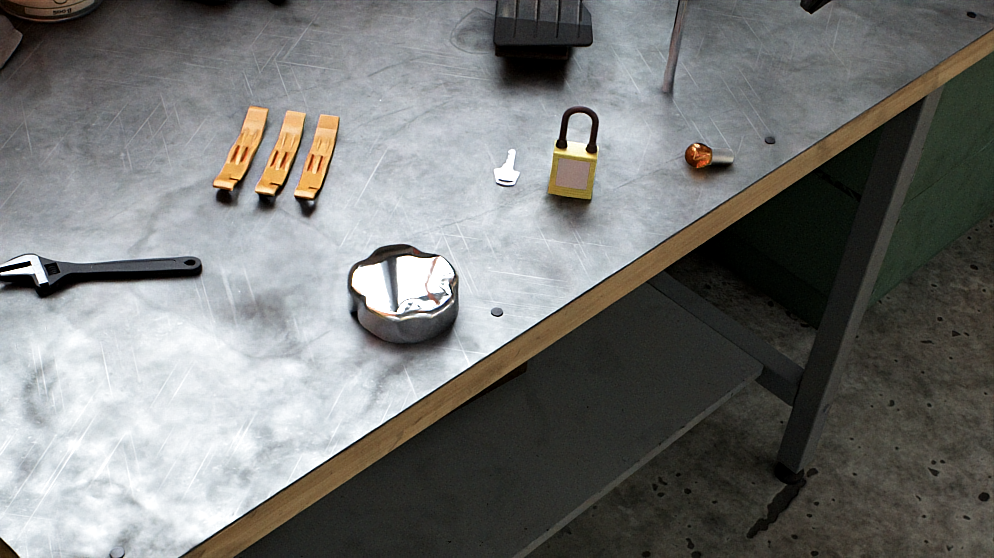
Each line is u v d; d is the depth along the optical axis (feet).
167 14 4.737
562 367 6.820
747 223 7.902
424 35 4.852
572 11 4.730
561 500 6.309
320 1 4.899
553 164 4.335
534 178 4.449
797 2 5.305
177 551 3.397
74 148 4.253
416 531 6.094
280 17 4.809
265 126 4.435
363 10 4.898
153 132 4.346
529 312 4.071
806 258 7.745
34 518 3.399
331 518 6.076
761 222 7.830
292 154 4.334
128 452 3.563
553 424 6.584
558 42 4.706
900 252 7.693
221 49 4.654
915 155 5.932
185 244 4.057
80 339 3.777
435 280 3.957
